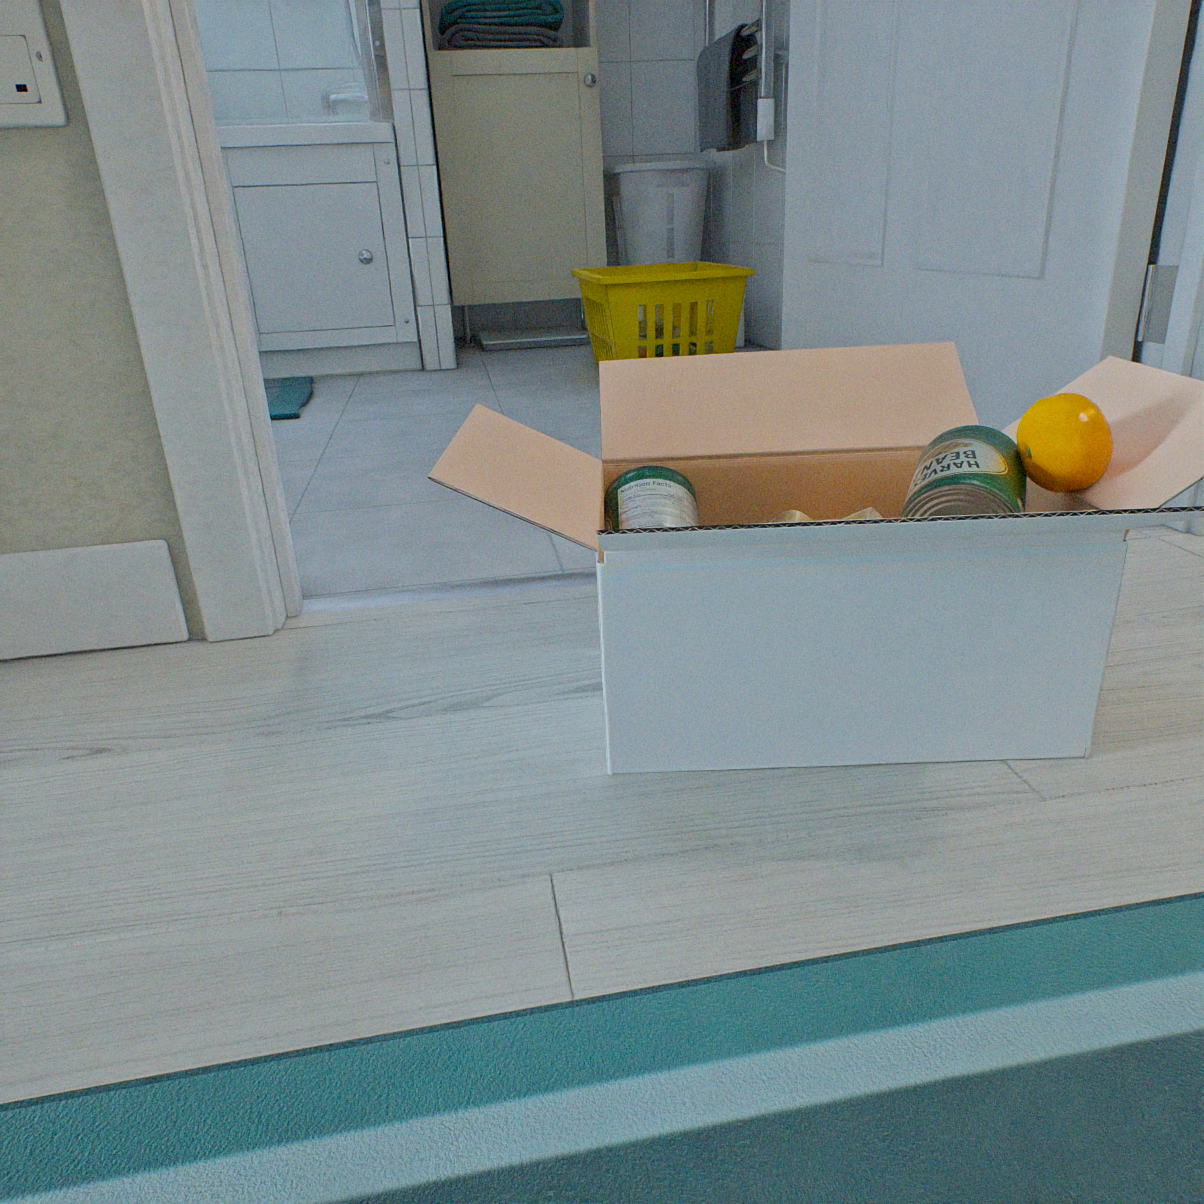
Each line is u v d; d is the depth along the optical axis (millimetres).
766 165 2097
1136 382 657
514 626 828
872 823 542
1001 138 1110
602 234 2615
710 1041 397
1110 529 530
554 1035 404
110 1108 381
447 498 1227
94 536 789
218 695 731
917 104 1280
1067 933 446
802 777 588
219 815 579
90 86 664
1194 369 934
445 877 514
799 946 454
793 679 574
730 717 584
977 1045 390
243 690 737
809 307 1695
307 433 1665
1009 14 1072
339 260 2207
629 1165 347
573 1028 407
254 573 809
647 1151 352
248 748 653
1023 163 1077
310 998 438
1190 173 915
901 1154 347
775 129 2216
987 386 1198
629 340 1949
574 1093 377
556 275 2641
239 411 773
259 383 802
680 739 590
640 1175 344
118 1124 374
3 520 772
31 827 577
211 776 621
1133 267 969
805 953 450
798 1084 376
